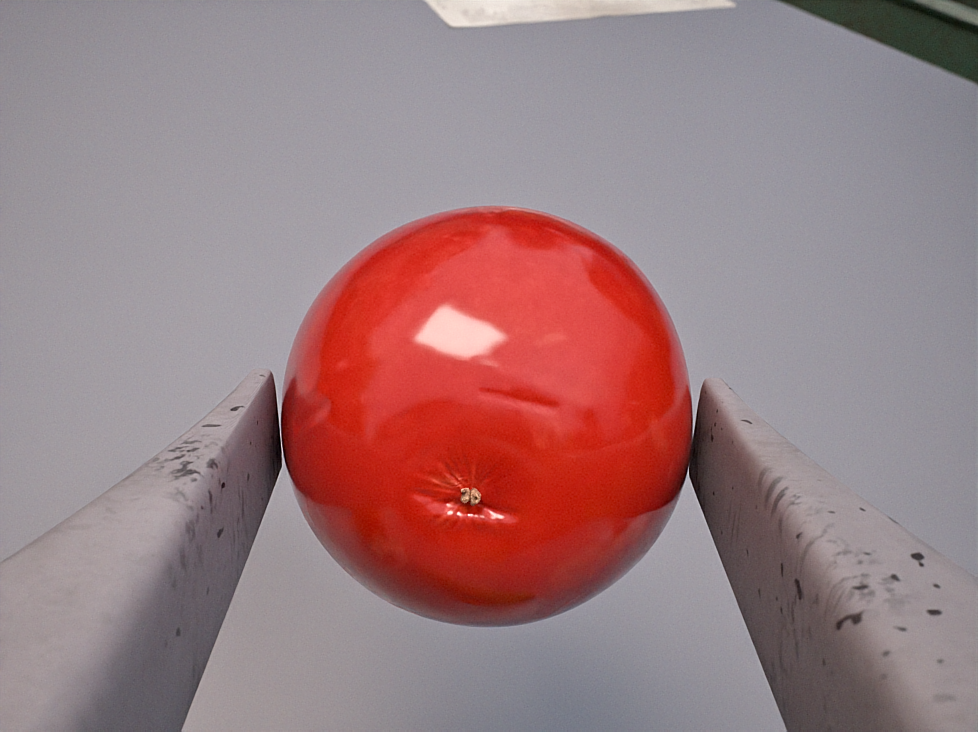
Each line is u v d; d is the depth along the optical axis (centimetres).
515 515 11.1
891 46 94.9
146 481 10.1
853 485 30.7
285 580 25.4
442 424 10.9
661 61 55.1
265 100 45.6
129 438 28.5
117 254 35.2
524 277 11.5
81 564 8.6
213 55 48.7
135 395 29.9
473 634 24.9
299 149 42.5
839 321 37.6
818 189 45.6
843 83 56.0
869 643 7.9
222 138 42.5
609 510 11.3
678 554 27.7
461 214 13.0
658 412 11.7
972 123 54.0
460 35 54.4
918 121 53.2
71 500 26.5
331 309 12.2
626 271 12.6
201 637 10.0
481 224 12.4
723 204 43.4
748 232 41.8
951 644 7.7
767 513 10.4
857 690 7.9
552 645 24.9
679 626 25.8
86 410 29.2
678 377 12.4
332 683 23.4
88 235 35.9
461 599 11.7
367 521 11.4
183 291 34.1
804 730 9.1
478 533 11.2
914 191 46.7
